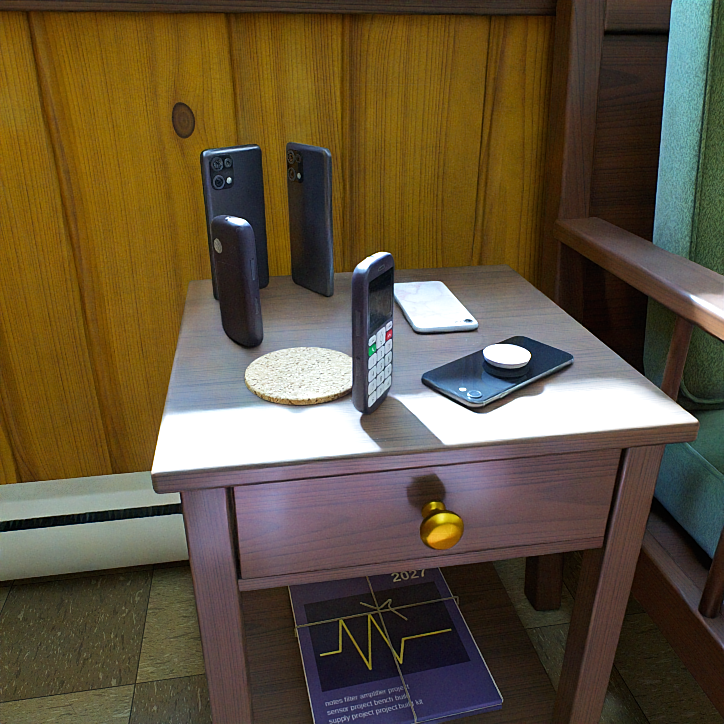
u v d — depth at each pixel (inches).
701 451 28.60
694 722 34.88
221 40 32.67
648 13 32.16
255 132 34.87
